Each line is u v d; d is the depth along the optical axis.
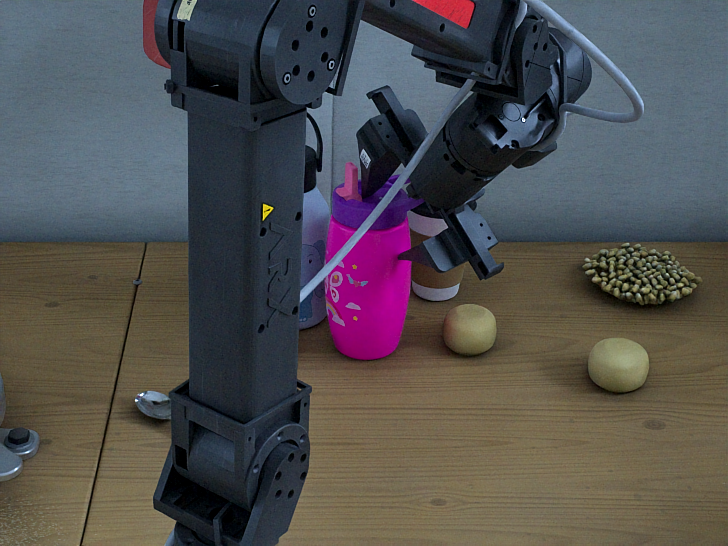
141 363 1.117
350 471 0.988
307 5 0.654
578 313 1.213
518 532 0.929
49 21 1.227
